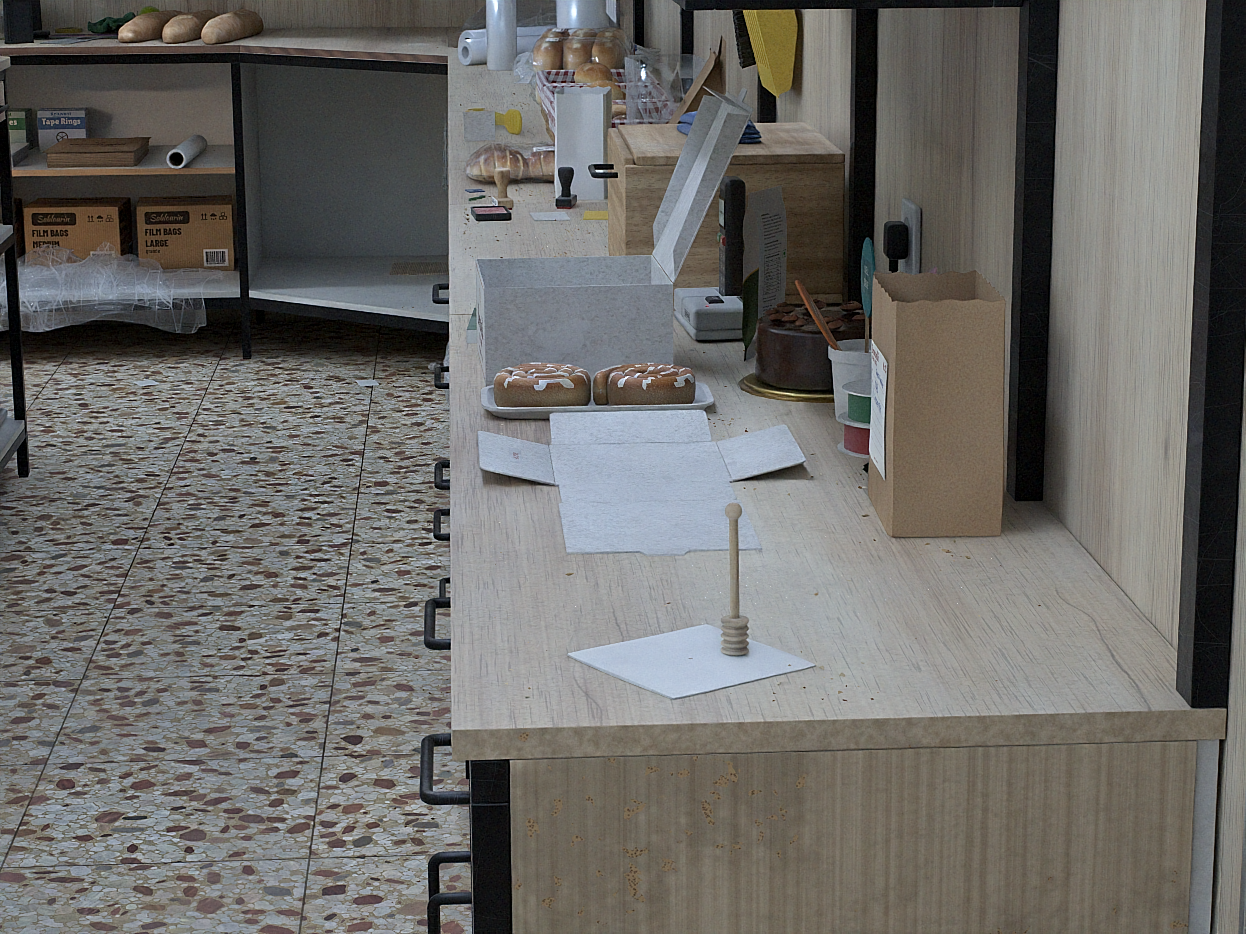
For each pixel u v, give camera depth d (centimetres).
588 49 574.6
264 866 392.4
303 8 809.1
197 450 657.4
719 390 281.9
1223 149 170.2
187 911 376.1
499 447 250.1
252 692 471.9
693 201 281.4
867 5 225.3
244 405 708.9
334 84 814.1
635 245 327.5
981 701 180.9
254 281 782.3
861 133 323.4
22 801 419.4
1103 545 213.2
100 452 655.9
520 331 282.4
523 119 548.9
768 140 340.5
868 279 262.6
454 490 239.7
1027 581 209.6
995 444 221.2
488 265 300.4
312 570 549.8
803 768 178.1
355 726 453.6
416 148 820.2
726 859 179.3
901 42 303.7
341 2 809.5
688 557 217.2
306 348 786.8
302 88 813.7
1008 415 236.3
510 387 268.8
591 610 202.5
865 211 325.6
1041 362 231.5
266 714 460.1
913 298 232.8
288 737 448.3
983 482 221.7
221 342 796.9
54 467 640.7
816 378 276.8
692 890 179.6
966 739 178.4
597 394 272.5
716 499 235.1
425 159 821.2
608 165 347.2
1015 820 180.0
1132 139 201.4
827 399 275.7
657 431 259.2
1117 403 207.7
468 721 177.4
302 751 441.4
